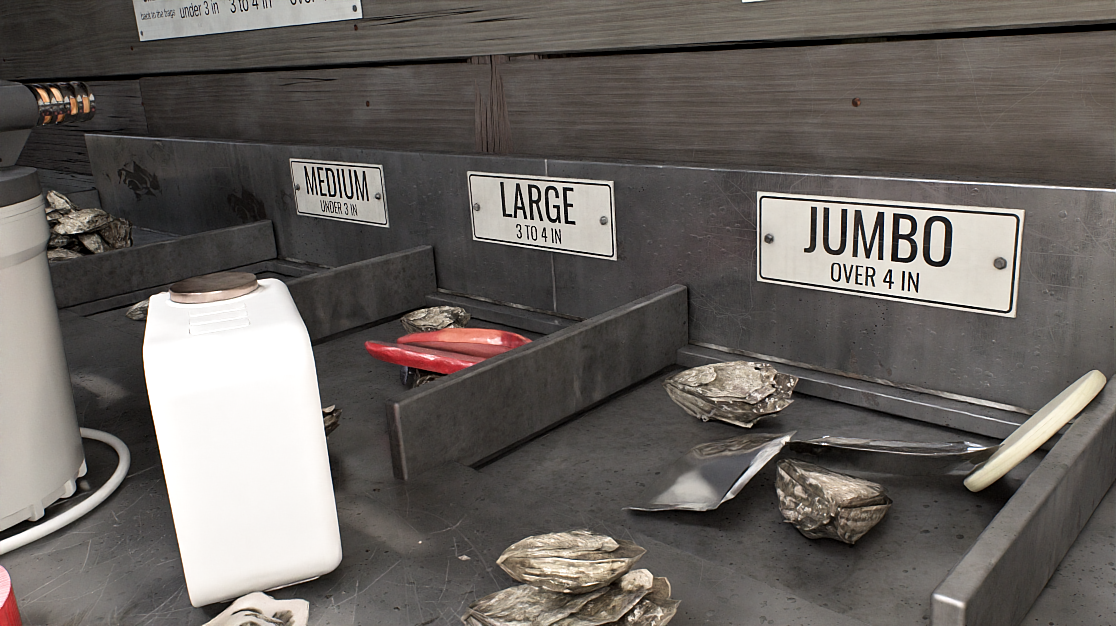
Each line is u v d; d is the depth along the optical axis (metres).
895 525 0.533
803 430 0.665
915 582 0.479
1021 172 0.646
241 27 1.290
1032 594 0.422
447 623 0.443
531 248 0.930
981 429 0.635
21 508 0.557
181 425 0.422
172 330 0.448
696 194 0.775
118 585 0.495
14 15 1.862
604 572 0.375
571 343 0.695
